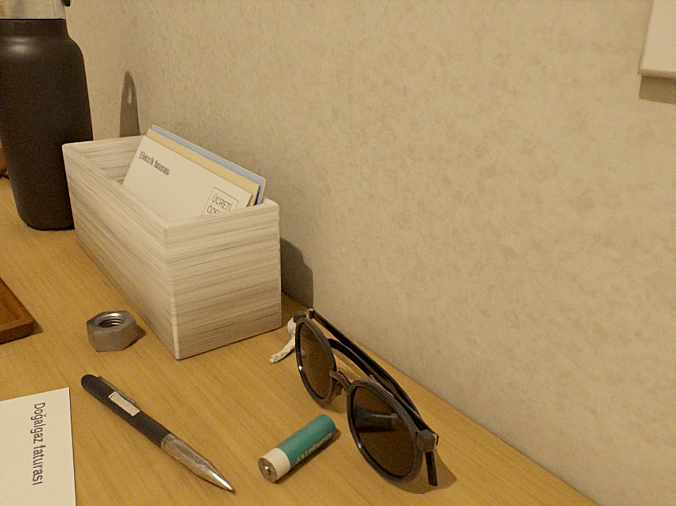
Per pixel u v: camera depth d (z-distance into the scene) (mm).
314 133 441
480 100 317
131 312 485
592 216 282
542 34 281
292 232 497
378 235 409
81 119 615
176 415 369
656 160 253
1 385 393
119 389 381
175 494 312
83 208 555
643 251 266
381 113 380
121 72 723
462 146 334
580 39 267
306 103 441
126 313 449
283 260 519
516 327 333
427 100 347
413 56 348
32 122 585
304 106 443
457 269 358
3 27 562
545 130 291
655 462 285
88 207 538
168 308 410
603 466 308
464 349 369
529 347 329
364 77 385
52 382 397
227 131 546
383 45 365
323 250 466
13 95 574
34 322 467
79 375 405
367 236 419
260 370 415
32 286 522
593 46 263
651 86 248
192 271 405
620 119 261
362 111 394
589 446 312
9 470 323
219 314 429
